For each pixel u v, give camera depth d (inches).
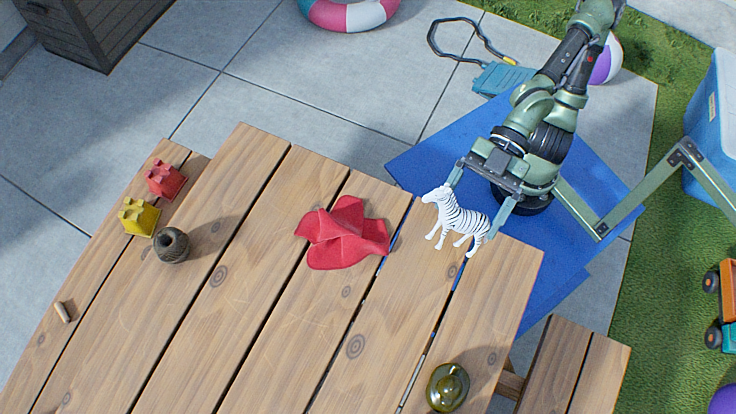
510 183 28.42
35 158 74.37
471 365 33.34
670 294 65.14
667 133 77.65
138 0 80.34
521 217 45.83
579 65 34.96
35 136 76.39
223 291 35.46
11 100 80.30
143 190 52.36
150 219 49.55
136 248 49.37
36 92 80.89
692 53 86.76
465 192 46.91
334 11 81.21
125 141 75.60
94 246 49.38
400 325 34.56
